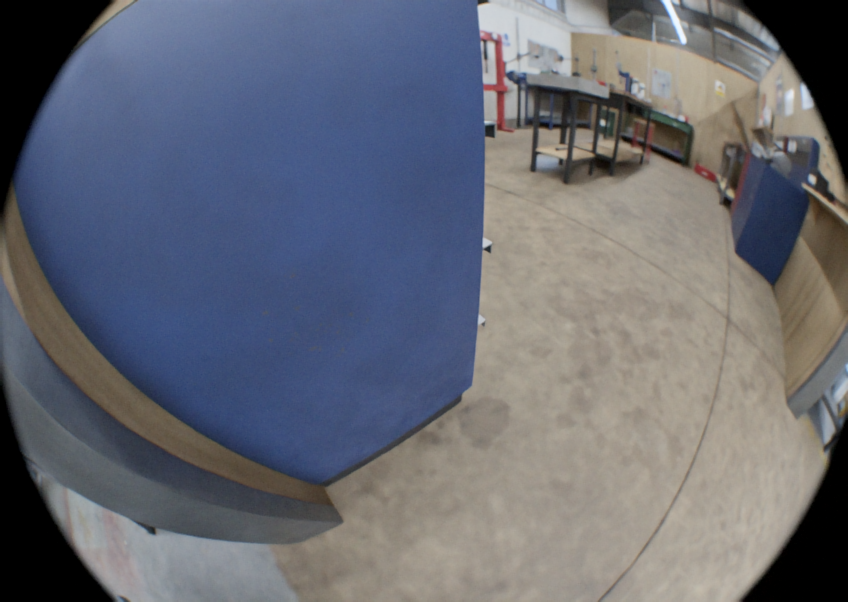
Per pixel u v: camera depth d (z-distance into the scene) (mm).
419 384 490
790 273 531
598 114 1595
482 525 459
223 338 208
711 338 683
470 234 344
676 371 638
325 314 274
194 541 338
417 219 280
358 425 445
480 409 684
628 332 793
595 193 1693
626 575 257
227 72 99
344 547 428
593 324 843
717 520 223
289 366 279
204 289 175
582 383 692
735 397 475
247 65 104
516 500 493
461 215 315
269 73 118
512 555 391
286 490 365
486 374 761
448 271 359
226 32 76
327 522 410
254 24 84
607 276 1016
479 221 340
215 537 207
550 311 910
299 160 175
